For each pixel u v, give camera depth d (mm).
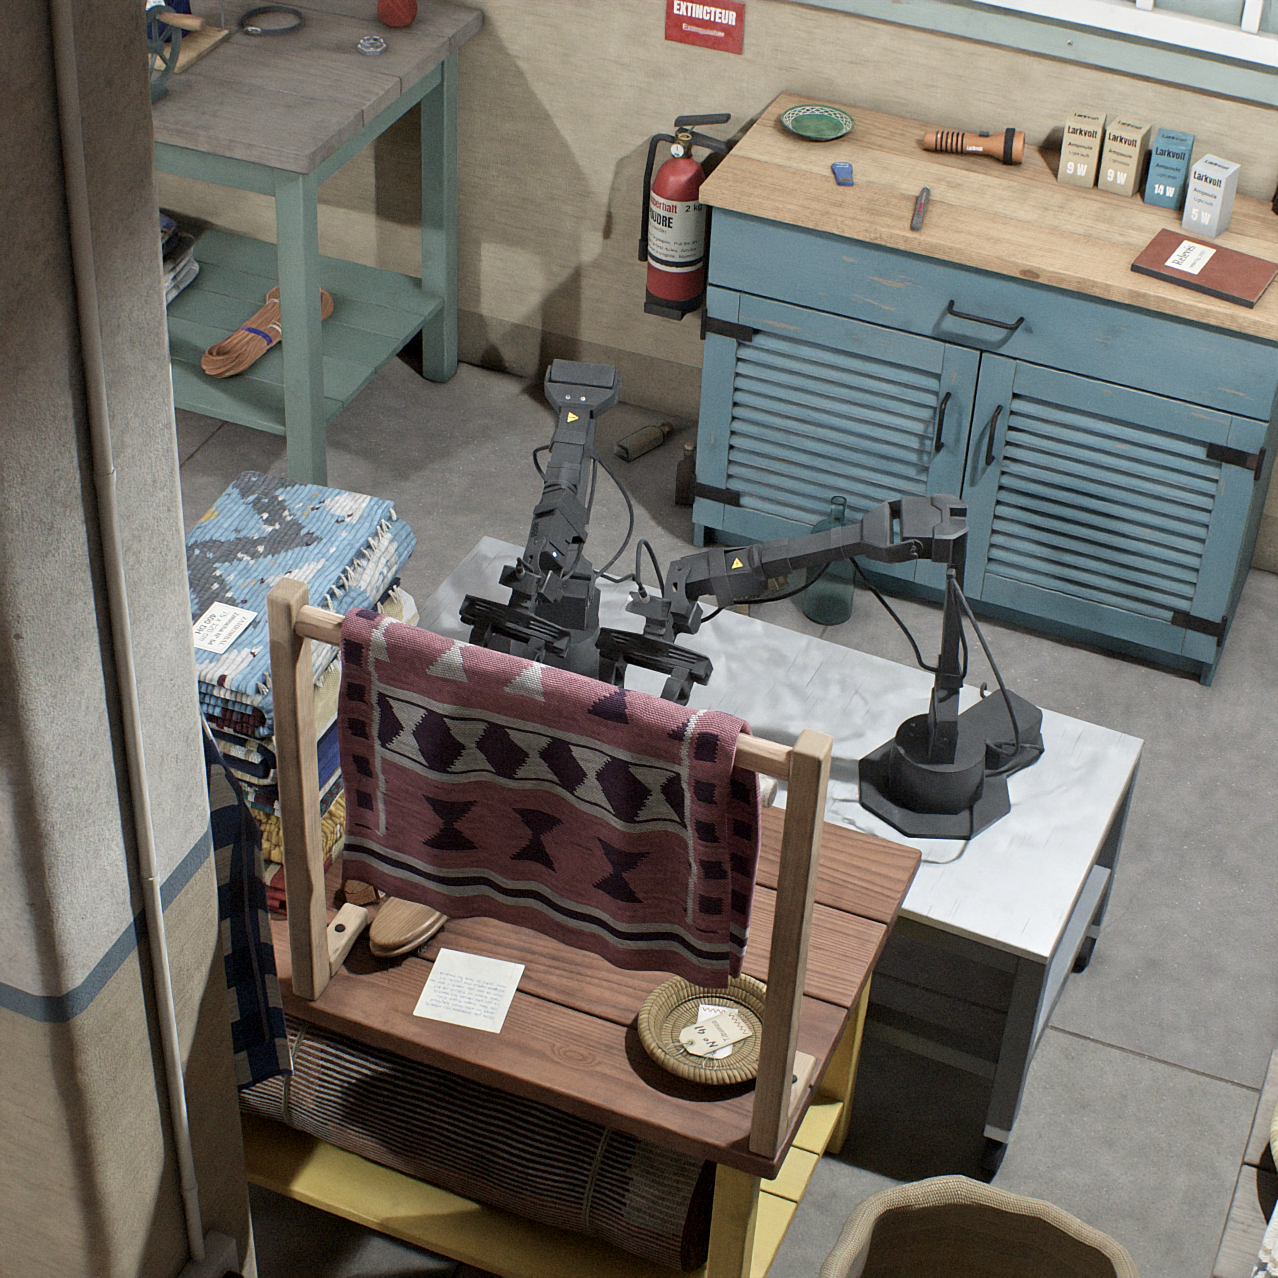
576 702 2340
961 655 4194
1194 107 3989
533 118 4505
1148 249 3825
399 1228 3020
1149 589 4075
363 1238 3139
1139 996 3555
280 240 4063
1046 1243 2703
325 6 4387
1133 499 3981
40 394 1850
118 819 2166
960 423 4024
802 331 4043
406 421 4710
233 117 3999
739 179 3976
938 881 3114
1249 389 3777
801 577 4357
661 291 4455
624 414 4764
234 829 2507
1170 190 3954
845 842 3024
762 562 3024
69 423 1903
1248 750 4023
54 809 2046
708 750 2299
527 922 2546
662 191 4340
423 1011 2761
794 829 2322
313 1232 3142
